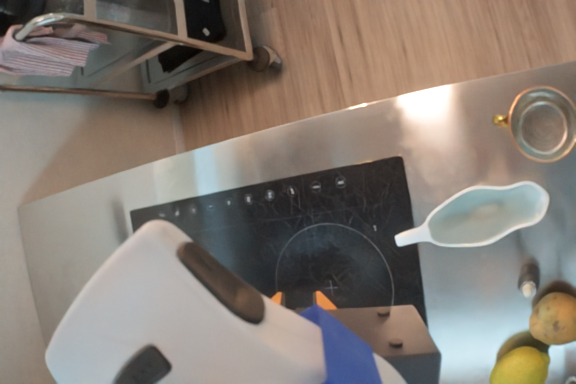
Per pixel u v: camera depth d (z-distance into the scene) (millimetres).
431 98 654
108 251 1052
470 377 658
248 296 135
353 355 126
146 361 119
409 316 213
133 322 122
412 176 682
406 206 686
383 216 706
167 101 1835
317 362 118
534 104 577
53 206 1166
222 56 1578
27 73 1075
